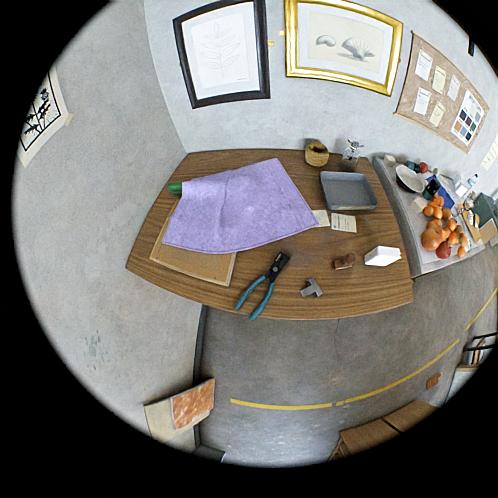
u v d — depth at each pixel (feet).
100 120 0.623
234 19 0.674
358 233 1.317
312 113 1.713
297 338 2.663
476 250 0.723
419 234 1.139
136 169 1.350
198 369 1.896
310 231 1.367
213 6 0.459
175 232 1.342
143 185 1.513
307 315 0.920
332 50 0.936
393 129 1.583
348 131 1.828
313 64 1.131
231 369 2.082
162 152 1.796
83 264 0.532
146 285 1.441
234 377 1.922
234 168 1.980
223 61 1.143
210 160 2.152
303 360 2.253
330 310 0.924
